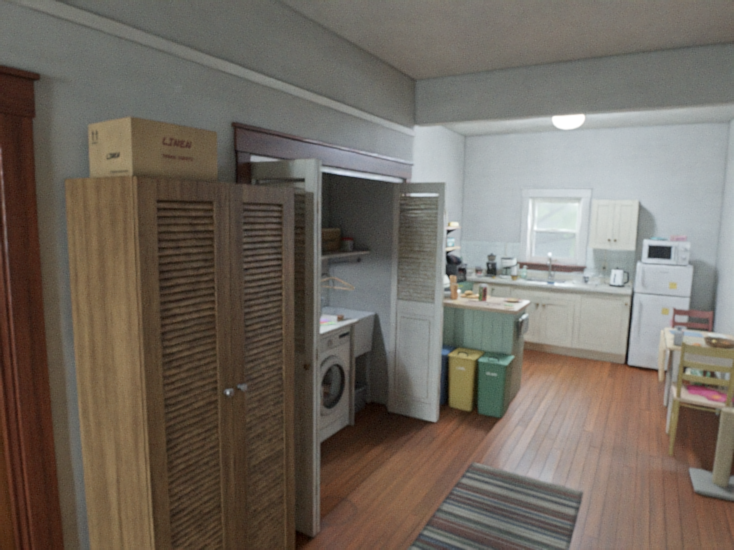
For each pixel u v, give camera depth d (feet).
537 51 10.869
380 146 12.070
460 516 9.167
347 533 8.647
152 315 5.155
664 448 11.971
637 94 10.796
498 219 22.622
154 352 5.212
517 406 14.621
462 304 15.084
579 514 9.266
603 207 19.227
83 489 6.101
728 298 15.246
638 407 14.601
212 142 6.056
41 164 5.380
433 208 12.781
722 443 9.974
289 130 9.041
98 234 5.294
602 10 8.563
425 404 13.421
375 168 11.811
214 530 6.198
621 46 10.352
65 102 5.545
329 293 15.273
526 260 22.157
